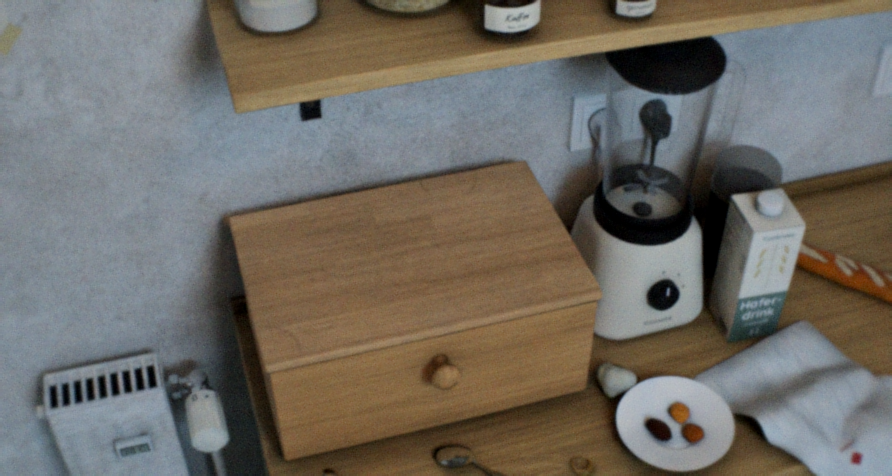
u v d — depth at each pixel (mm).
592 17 1065
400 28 1049
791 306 1410
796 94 1464
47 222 1242
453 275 1199
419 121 1310
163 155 1233
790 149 1532
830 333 1372
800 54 1418
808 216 1546
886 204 1566
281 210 1282
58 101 1146
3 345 1341
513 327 1175
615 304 1332
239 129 1241
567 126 1382
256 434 1591
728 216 1305
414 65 1001
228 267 1369
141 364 1374
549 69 1315
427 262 1214
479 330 1162
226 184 1286
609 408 1288
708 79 1141
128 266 1321
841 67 1456
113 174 1228
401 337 1132
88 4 1084
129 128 1196
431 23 1056
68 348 1377
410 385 1188
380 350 1138
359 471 1222
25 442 1464
